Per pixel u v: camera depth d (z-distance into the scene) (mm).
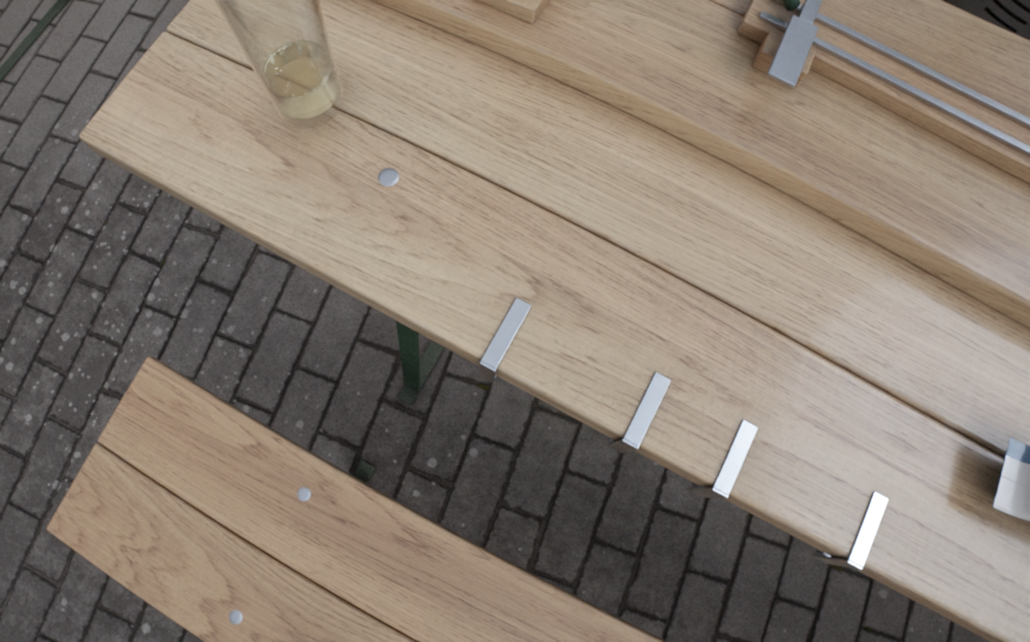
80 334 1222
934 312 423
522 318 424
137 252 1269
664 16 461
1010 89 443
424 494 1130
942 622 1041
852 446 398
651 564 1088
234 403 1179
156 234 1278
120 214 1293
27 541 1109
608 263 436
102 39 1427
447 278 435
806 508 388
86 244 1276
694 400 409
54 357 1209
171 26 502
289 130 469
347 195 453
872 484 391
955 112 414
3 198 1313
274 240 445
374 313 1223
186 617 642
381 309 444
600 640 631
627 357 418
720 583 1075
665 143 461
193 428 698
